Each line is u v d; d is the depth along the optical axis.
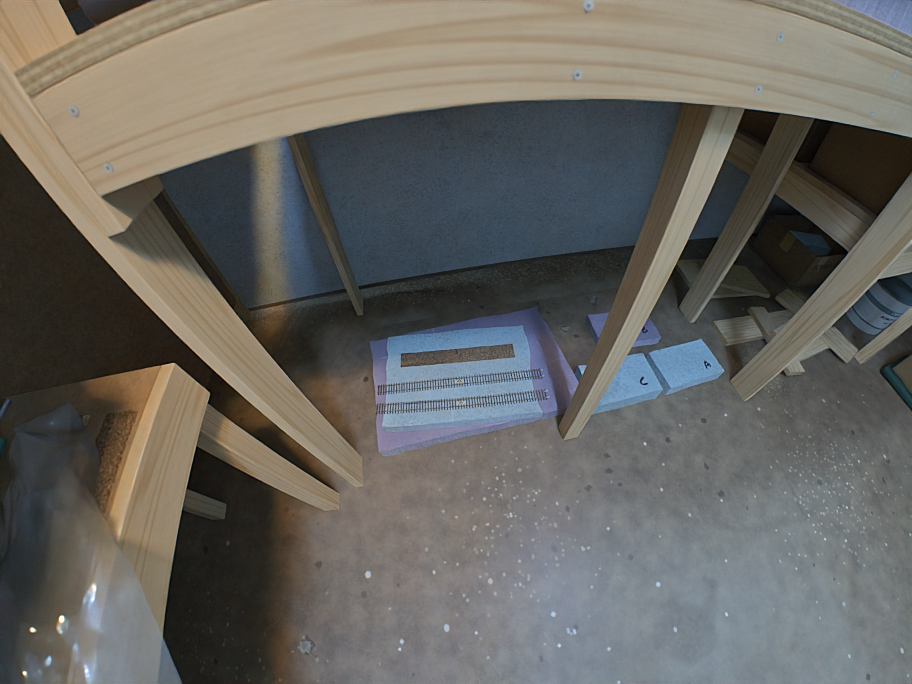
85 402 0.264
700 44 0.159
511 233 1.082
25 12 0.095
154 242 0.239
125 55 0.116
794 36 0.150
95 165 0.151
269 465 0.465
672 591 0.539
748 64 0.167
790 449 0.681
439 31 0.147
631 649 0.485
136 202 0.201
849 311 0.927
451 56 0.158
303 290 1.111
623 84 0.179
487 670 0.489
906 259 0.382
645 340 0.906
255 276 1.023
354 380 0.917
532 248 1.146
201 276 0.303
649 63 0.169
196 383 0.319
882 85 0.171
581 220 1.081
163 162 0.164
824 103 0.188
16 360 0.331
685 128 0.246
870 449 0.636
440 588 0.589
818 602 0.461
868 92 0.177
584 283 1.105
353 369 0.941
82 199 0.163
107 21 0.112
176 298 0.263
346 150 0.782
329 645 0.522
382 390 0.848
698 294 0.908
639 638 0.495
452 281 1.148
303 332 1.045
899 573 0.443
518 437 0.785
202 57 0.130
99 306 0.500
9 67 0.095
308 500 0.608
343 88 0.161
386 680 0.483
